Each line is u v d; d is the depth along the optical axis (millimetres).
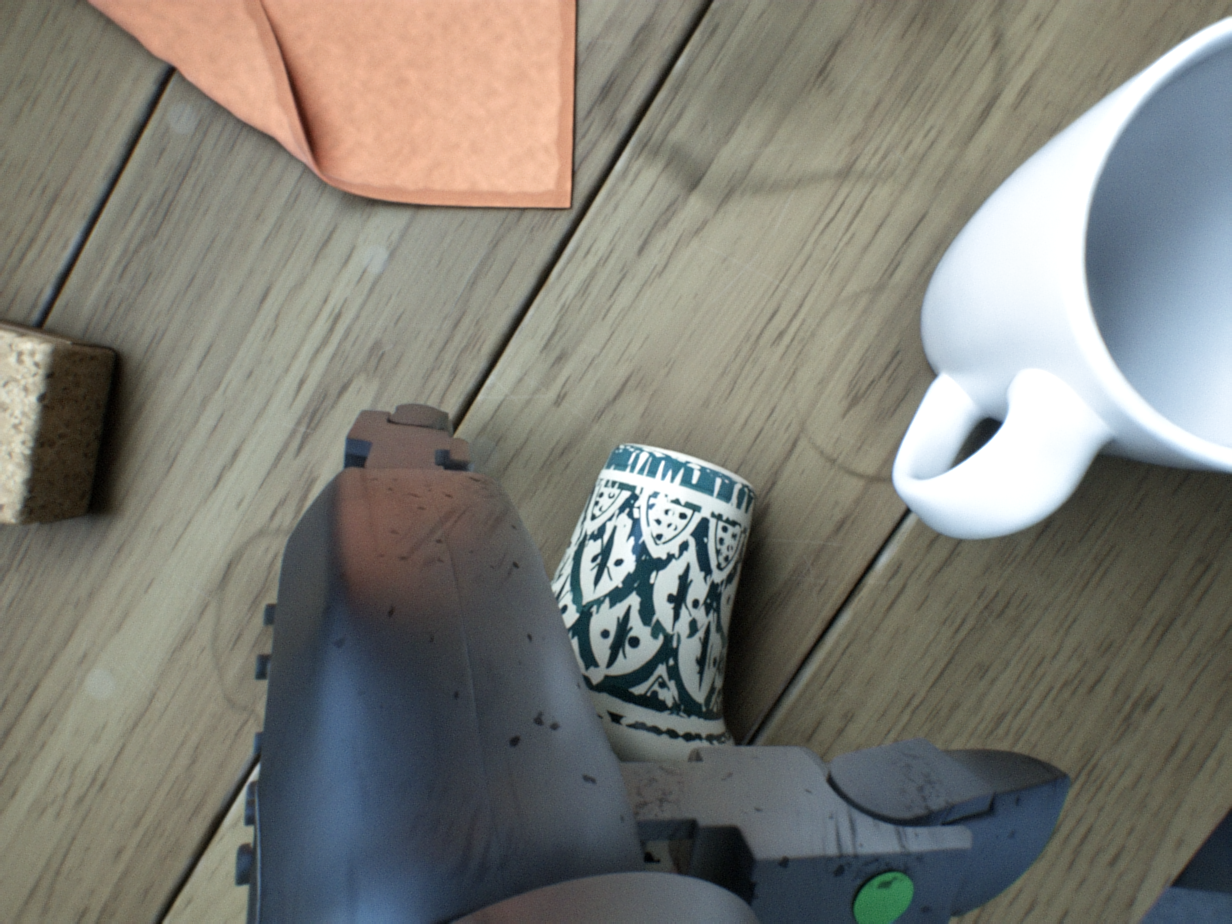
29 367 206
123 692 244
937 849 89
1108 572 219
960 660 224
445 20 217
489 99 218
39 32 227
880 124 213
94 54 227
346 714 67
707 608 176
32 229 233
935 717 226
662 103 216
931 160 213
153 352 234
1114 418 124
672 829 86
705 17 214
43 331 226
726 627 184
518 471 229
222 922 249
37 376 207
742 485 185
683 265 220
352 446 135
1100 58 207
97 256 232
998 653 223
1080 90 208
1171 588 218
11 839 252
